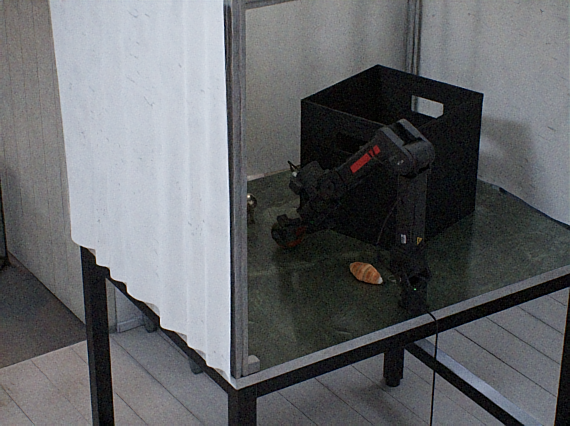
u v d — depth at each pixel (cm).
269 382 288.6
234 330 276.8
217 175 262.7
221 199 264.7
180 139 275.0
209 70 253.9
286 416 411.4
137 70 282.7
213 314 279.5
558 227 344.8
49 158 447.3
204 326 287.7
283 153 374.1
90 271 345.1
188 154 270.5
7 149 478.7
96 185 315.8
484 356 442.1
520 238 339.2
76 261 449.9
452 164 336.4
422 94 350.5
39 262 480.1
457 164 338.4
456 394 422.3
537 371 434.2
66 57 315.7
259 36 355.0
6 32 451.6
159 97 277.2
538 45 339.4
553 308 470.0
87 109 313.6
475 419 410.3
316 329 299.7
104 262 325.0
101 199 316.8
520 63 347.2
